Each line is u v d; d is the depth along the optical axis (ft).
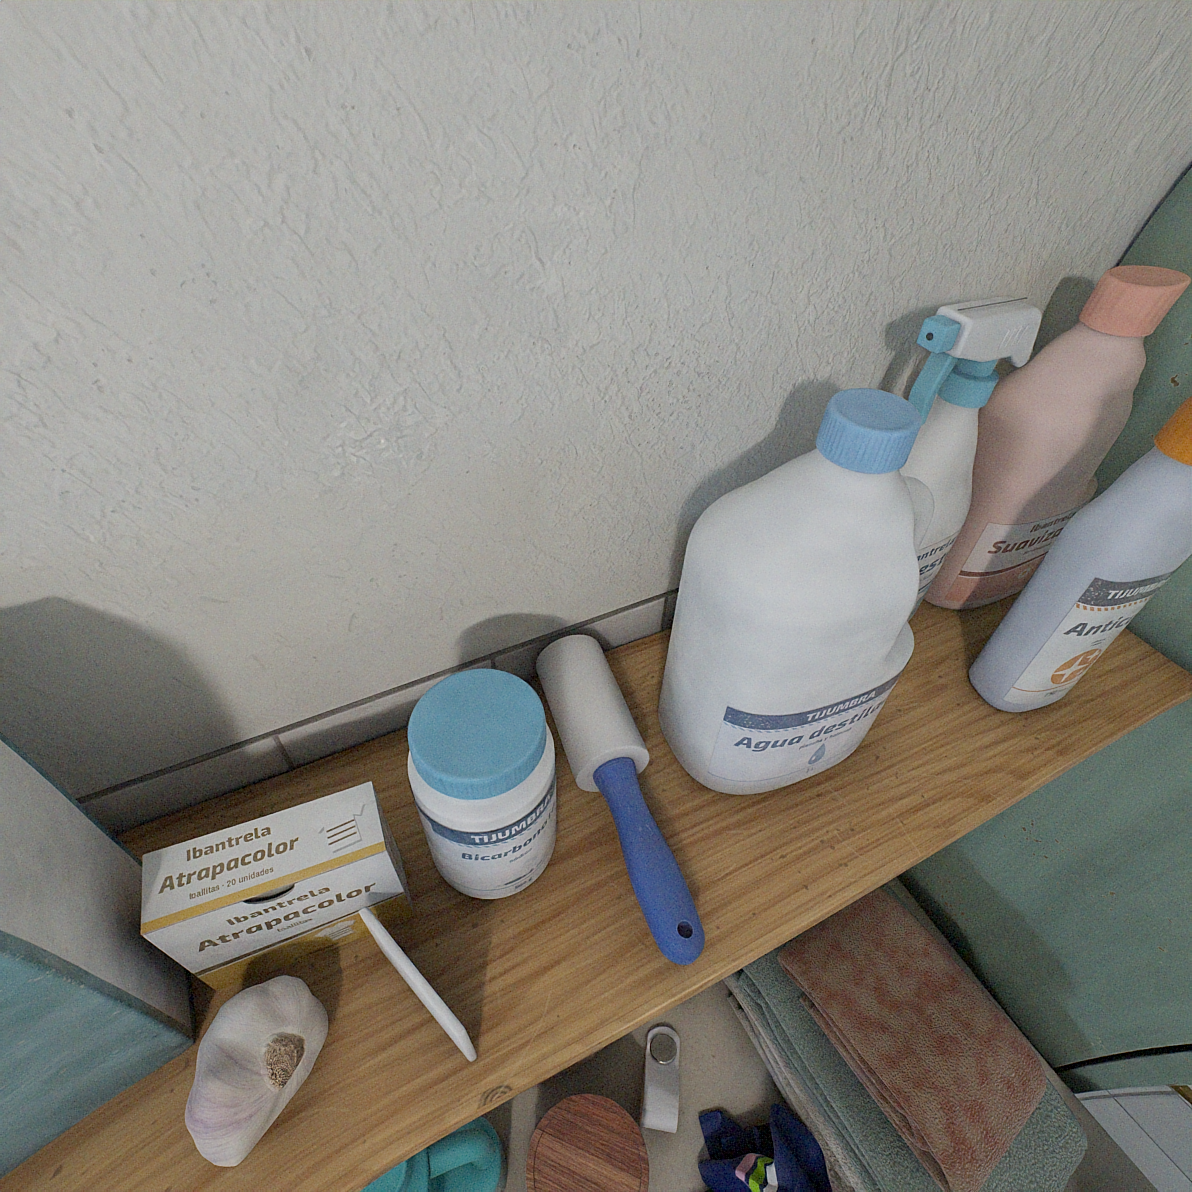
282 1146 1.073
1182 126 1.508
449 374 1.103
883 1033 2.243
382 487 1.185
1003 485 1.637
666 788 1.530
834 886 1.387
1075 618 1.442
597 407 1.281
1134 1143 4.358
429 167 0.895
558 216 1.015
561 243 1.045
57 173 0.742
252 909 1.071
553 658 1.591
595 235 1.061
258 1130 1.001
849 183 1.205
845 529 1.077
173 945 1.055
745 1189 2.327
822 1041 2.391
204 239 0.833
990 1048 2.204
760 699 1.248
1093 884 2.318
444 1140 1.913
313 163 0.833
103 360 0.869
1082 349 1.500
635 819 1.354
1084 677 1.787
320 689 1.445
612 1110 2.260
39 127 0.721
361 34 0.773
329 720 1.503
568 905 1.347
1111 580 1.358
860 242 1.307
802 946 2.506
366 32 0.773
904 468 1.495
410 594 1.381
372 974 1.250
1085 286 1.735
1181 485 1.244
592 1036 1.189
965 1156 2.070
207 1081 0.984
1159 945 2.197
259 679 1.350
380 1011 1.207
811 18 0.987
